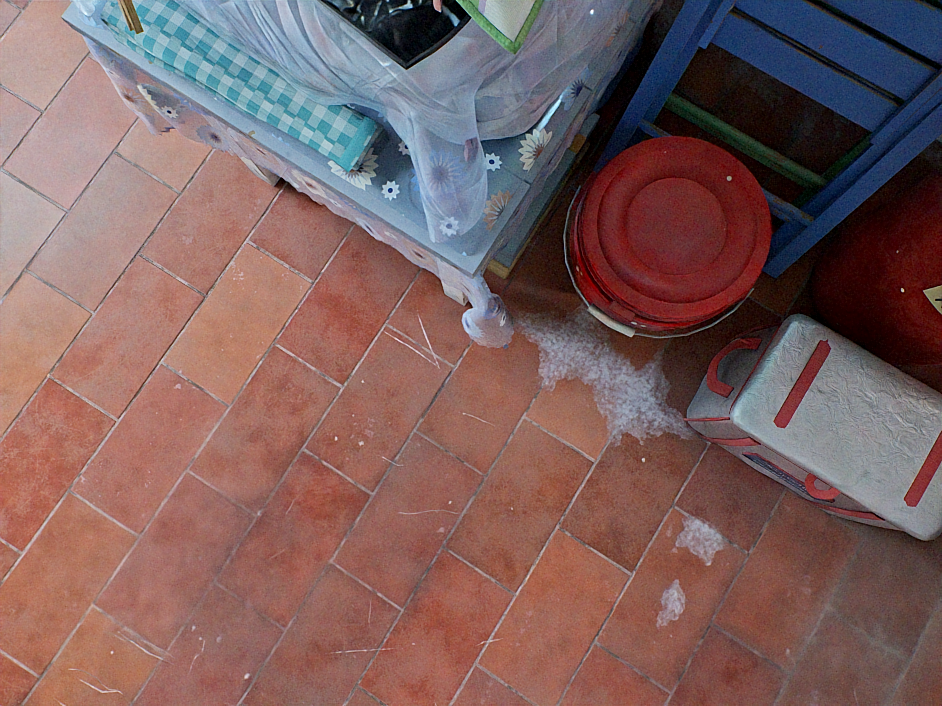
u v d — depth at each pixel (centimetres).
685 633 117.4
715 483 120.7
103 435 122.3
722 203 96.0
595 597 118.2
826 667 116.6
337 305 125.2
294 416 122.6
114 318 125.1
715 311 94.7
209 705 116.3
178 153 129.2
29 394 123.3
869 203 127.2
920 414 94.2
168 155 129.1
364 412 122.6
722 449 121.4
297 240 126.9
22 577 119.2
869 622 117.5
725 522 119.8
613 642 117.2
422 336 124.4
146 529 120.2
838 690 116.1
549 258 126.2
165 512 120.4
